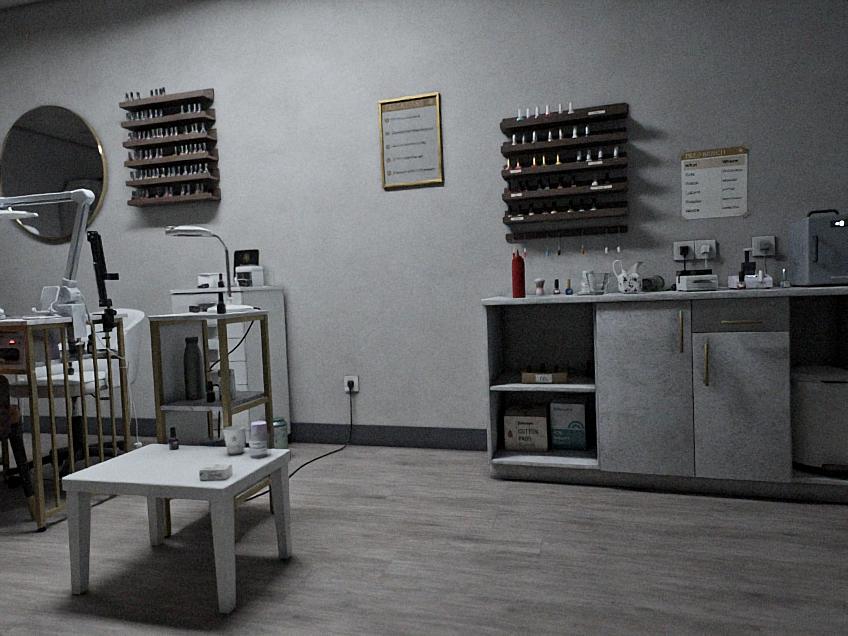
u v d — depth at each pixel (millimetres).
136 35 3362
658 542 1853
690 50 2532
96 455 2836
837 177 2406
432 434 2985
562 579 1645
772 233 2484
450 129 2861
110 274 2416
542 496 2273
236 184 3237
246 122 3192
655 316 2213
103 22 3421
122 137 3439
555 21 2685
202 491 1534
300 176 3118
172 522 2179
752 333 2121
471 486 2413
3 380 2138
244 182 3221
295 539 1977
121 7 3378
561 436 2567
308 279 3144
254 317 2109
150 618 1547
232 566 1559
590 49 2649
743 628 1404
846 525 1947
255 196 3206
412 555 1822
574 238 2720
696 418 2194
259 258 3148
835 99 2392
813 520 1989
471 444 2927
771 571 1662
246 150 3204
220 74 3220
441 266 2919
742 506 2119
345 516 2154
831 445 2134
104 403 3608
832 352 2438
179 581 1733
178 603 1612
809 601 1512
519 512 2125
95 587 1728
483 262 2854
